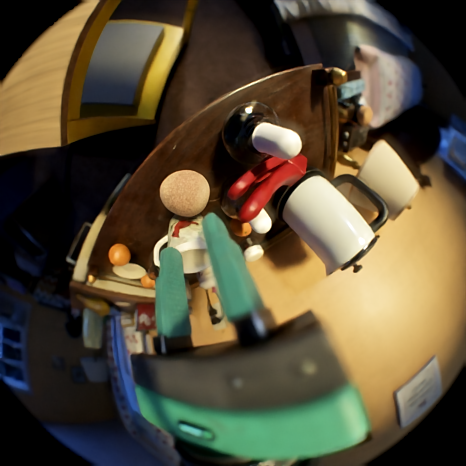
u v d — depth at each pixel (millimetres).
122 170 650
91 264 219
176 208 146
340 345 198
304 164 173
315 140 189
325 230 190
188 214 158
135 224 205
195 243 171
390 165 129
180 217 207
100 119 98
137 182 154
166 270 84
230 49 277
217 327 422
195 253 247
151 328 342
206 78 415
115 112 310
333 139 219
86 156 440
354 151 416
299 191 231
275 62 361
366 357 124
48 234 326
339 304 264
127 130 485
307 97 118
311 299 320
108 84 160
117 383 362
